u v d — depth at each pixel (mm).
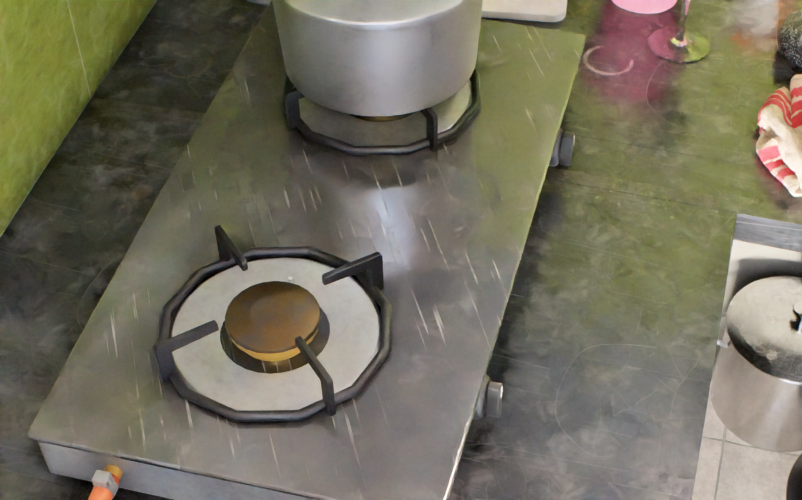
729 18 1590
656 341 1276
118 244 1366
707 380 1246
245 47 1430
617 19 1588
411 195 1282
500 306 1194
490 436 1210
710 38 1565
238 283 1213
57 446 1128
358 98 1262
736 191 1401
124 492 1180
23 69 1343
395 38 1197
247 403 1128
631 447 1201
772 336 2086
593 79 1517
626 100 1494
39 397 1246
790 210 1384
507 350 1271
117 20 1532
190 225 1263
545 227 1370
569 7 1604
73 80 1459
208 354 1163
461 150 1321
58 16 1389
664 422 1217
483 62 1407
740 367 2116
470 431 1214
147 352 1168
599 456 1195
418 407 1126
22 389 1253
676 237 1360
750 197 1396
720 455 2215
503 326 1289
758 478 2186
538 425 1217
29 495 1180
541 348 1272
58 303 1318
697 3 1609
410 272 1220
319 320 1155
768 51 1550
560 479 1181
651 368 1256
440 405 1127
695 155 1436
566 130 1462
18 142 1370
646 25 1581
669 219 1376
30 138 1393
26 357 1277
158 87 1521
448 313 1189
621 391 1239
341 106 1277
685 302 1306
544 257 1344
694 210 1384
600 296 1311
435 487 1077
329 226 1258
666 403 1230
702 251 1348
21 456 1206
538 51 1418
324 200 1280
